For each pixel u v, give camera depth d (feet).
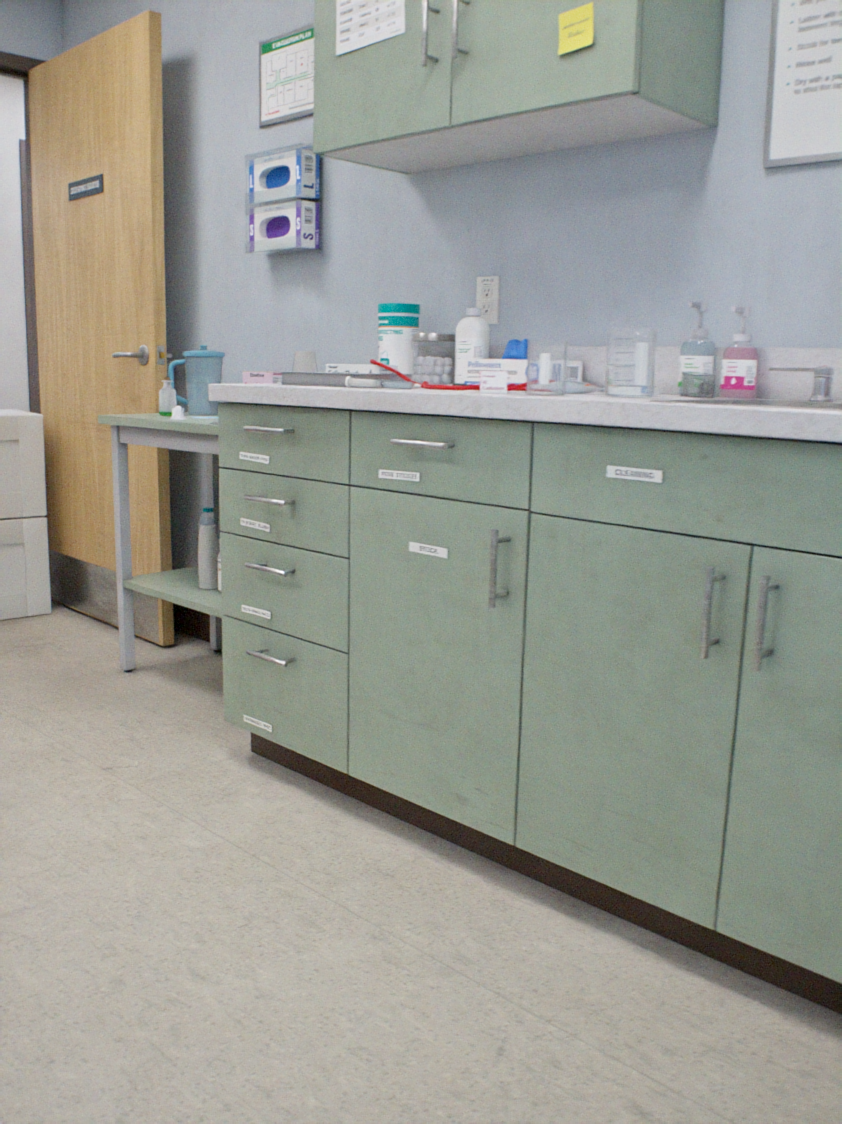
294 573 7.017
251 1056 4.507
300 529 6.907
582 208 7.228
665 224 6.785
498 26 6.270
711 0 6.144
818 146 5.955
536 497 5.450
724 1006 4.928
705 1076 4.418
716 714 4.852
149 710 9.056
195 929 5.539
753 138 6.270
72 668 10.239
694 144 6.556
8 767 7.690
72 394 11.843
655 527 4.956
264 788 7.442
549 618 5.496
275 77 9.312
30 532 12.065
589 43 5.807
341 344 9.211
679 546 4.876
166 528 10.786
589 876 5.531
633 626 5.122
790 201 6.164
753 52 6.187
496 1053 4.565
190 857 6.361
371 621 6.519
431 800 6.345
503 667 5.776
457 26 6.345
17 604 12.132
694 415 4.639
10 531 11.917
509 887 6.078
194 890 5.957
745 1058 4.538
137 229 10.306
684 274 6.739
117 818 6.880
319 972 5.169
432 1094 4.290
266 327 9.943
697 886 5.049
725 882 4.932
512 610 5.673
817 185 6.033
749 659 4.692
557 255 7.434
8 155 16.106
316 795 7.341
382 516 6.317
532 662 5.620
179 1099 4.215
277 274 9.720
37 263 12.127
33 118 11.768
